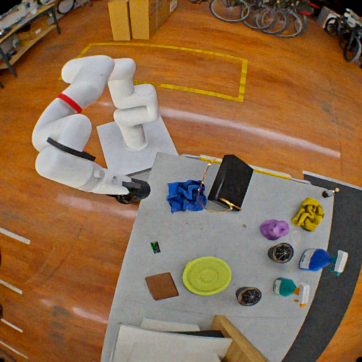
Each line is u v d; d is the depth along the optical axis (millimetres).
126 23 2045
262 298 823
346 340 1416
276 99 2173
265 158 1963
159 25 2466
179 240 883
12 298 1479
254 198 943
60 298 1540
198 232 895
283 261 810
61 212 1751
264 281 845
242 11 2466
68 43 2388
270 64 2351
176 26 2526
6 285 1512
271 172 1056
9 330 1337
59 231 1706
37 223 1711
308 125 2103
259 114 2097
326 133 2093
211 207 925
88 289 1586
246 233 901
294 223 913
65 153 411
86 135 446
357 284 1643
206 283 806
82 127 430
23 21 1522
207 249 877
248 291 752
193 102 2096
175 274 844
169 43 2376
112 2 1647
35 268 1598
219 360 448
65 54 2303
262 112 2107
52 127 422
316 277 851
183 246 877
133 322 775
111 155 1169
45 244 1666
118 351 491
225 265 830
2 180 1798
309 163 1976
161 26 2516
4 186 1783
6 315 1402
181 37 2430
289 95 2207
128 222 1759
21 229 1685
